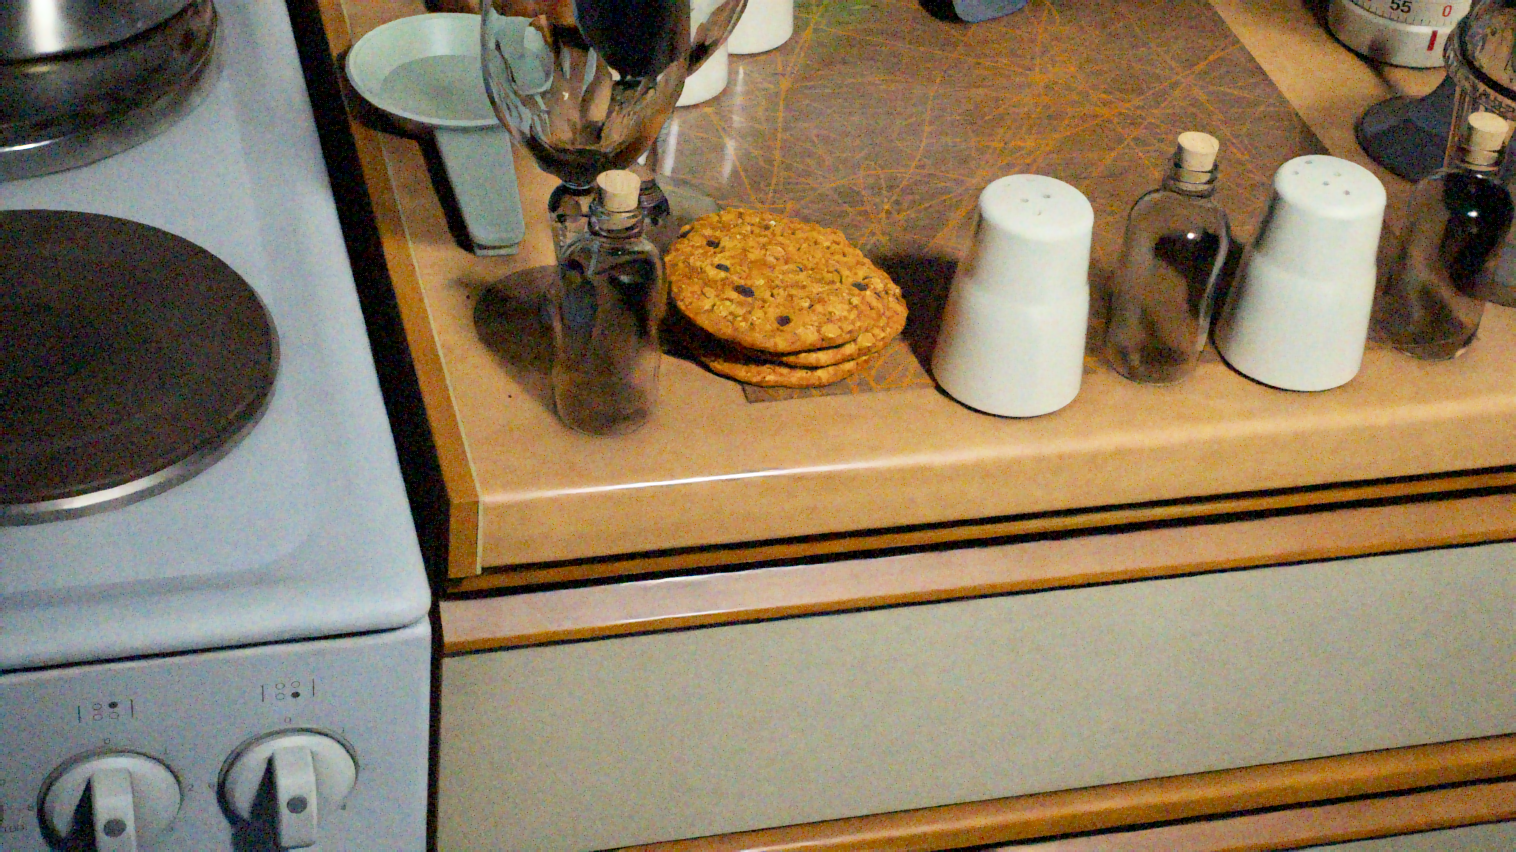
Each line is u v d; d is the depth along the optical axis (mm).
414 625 890
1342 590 1099
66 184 1068
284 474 932
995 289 962
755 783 1078
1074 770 1125
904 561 1028
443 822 1045
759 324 969
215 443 932
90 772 880
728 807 1083
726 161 1115
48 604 862
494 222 1038
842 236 1016
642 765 1054
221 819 918
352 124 1114
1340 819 1191
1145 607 1074
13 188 1062
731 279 983
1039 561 1040
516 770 1037
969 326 974
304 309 1008
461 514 923
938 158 1134
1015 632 1063
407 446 1020
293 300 1015
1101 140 1159
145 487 911
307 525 911
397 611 876
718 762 1065
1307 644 1114
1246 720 1135
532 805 1052
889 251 1071
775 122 1145
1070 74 1204
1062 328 969
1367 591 1103
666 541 956
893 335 1003
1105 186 1128
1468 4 1222
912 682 1066
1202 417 1001
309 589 875
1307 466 1019
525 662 1003
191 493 919
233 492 921
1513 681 1165
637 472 942
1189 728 1128
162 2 1133
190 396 946
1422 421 1020
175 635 858
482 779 1035
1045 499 993
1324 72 1231
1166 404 1005
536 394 973
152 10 1130
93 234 1022
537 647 1000
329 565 890
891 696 1067
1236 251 1095
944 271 1063
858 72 1188
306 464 938
